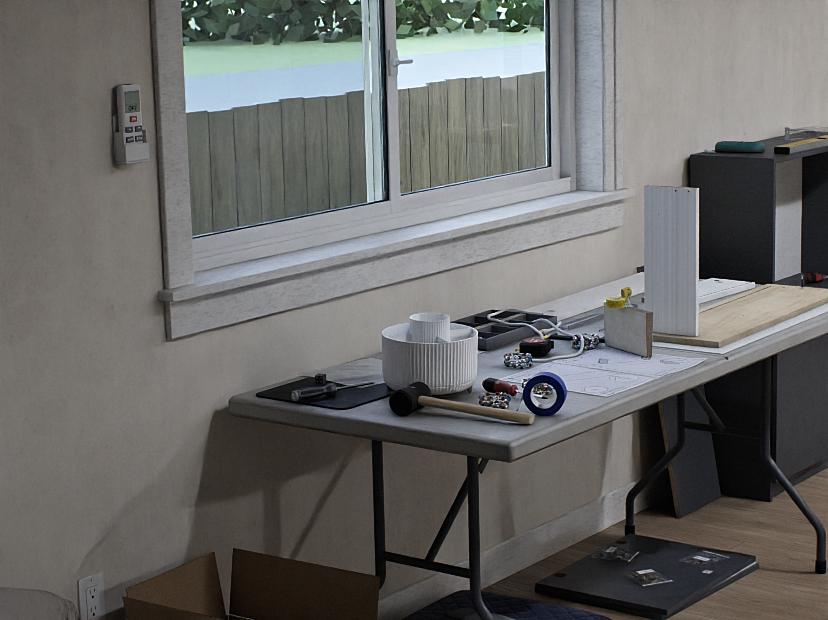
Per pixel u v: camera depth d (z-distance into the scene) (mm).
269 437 4338
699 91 5824
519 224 5059
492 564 5112
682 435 5334
